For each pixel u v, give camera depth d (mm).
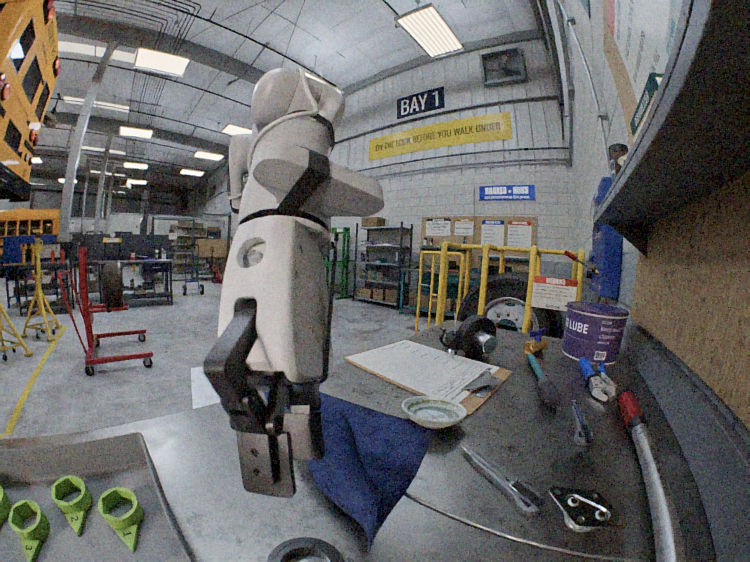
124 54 3584
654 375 319
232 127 6795
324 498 205
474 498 199
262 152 128
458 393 429
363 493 192
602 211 464
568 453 236
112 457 155
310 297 162
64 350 1643
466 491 211
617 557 69
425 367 546
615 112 644
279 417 125
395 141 5897
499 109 4241
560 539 119
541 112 3710
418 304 3503
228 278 141
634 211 380
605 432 253
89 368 1443
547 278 1718
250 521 160
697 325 200
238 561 114
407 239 5849
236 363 106
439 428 323
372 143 6348
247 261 154
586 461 211
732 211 109
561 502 139
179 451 225
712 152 92
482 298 2076
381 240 6314
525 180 4121
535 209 4058
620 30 279
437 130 5173
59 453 105
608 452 211
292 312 133
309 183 147
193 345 2677
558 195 3754
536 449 260
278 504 188
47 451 94
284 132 193
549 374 484
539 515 156
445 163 5137
